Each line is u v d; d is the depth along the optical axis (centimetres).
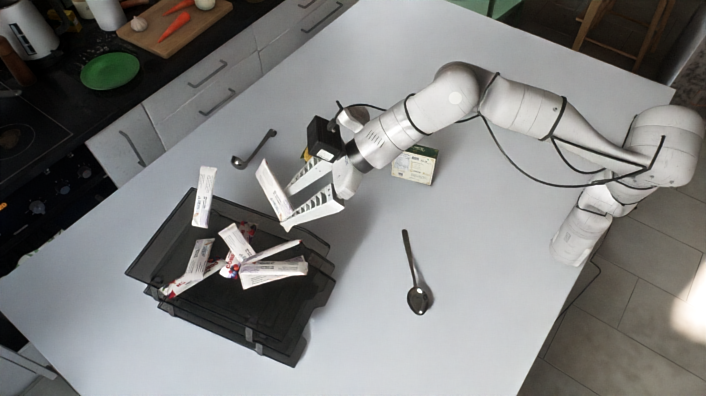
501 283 126.6
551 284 126.4
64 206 156.4
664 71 275.3
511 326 119.8
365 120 77.7
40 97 153.9
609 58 301.0
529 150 153.6
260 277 104.5
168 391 111.4
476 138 156.9
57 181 147.6
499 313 121.8
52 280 128.2
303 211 80.8
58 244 134.7
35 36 155.8
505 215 139.2
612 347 195.3
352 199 142.9
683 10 329.6
